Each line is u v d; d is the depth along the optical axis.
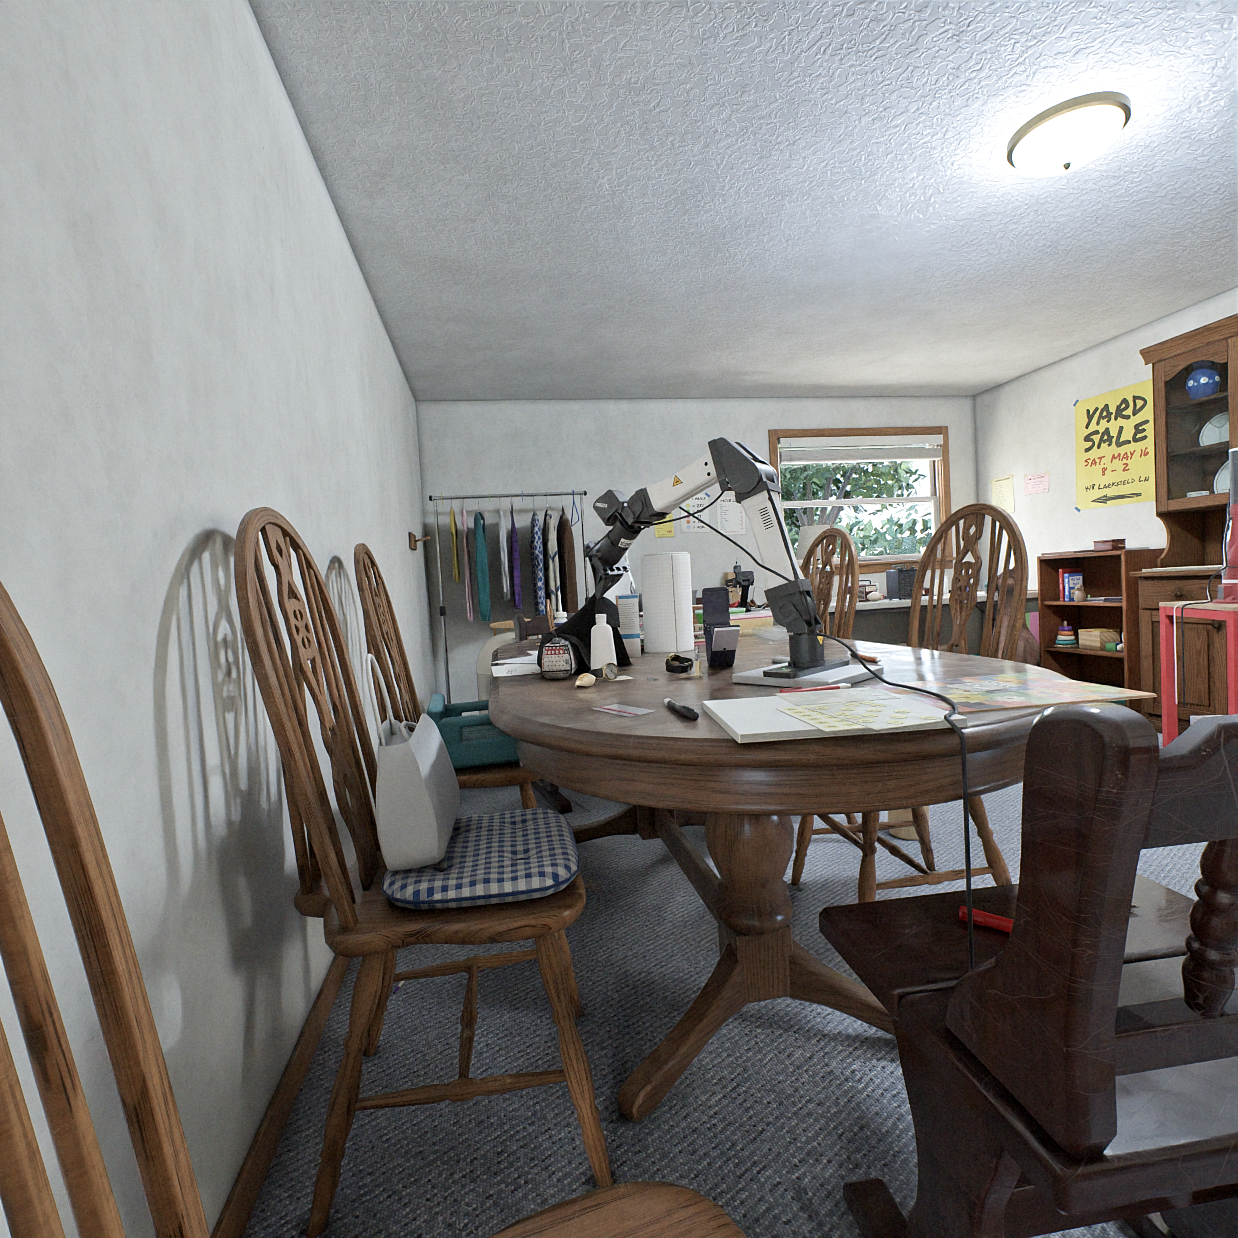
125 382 0.855
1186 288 3.370
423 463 4.542
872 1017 1.316
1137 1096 0.577
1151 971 0.749
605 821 2.373
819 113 1.930
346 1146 1.156
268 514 1.119
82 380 0.763
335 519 1.962
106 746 0.762
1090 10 1.623
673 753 0.816
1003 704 0.894
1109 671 4.231
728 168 2.163
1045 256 2.923
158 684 0.887
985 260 2.927
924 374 4.600
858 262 2.874
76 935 0.419
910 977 0.764
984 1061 0.608
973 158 2.187
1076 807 0.484
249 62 1.445
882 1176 1.038
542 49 1.643
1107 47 1.744
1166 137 2.137
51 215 0.727
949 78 1.822
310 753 1.063
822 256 2.801
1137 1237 0.922
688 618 1.873
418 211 2.300
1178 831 0.485
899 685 1.064
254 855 1.177
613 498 1.453
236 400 1.236
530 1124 1.180
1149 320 3.800
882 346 3.973
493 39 1.604
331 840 1.077
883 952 0.817
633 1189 0.548
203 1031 0.947
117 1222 0.380
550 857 1.135
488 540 4.635
